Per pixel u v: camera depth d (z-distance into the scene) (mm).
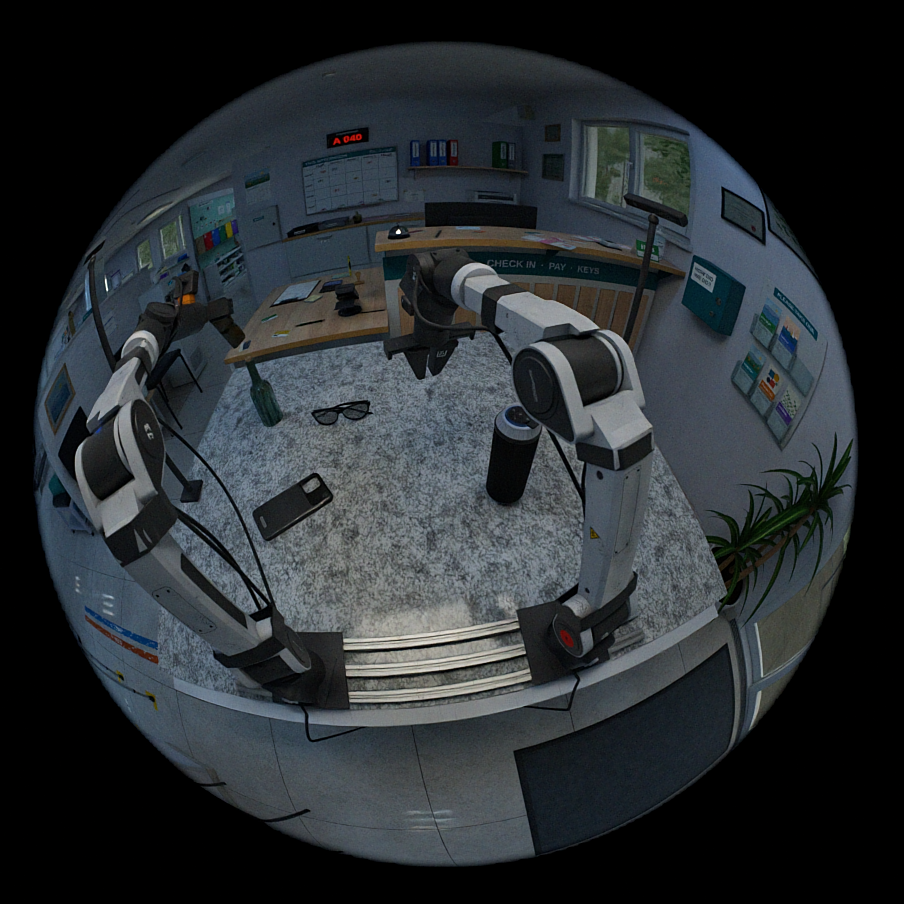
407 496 640
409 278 402
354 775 733
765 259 567
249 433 760
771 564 801
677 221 406
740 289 795
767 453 876
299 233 2385
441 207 1191
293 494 626
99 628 788
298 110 1338
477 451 714
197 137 646
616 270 1322
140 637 924
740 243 682
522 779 721
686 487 1485
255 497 632
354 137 1933
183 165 1142
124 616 966
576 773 699
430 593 513
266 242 2588
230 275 4689
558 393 221
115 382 171
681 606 455
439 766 791
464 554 560
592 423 224
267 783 589
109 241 1553
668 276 1292
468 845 426
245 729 786
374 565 545
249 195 2135
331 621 474
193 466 687
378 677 416
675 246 1140
